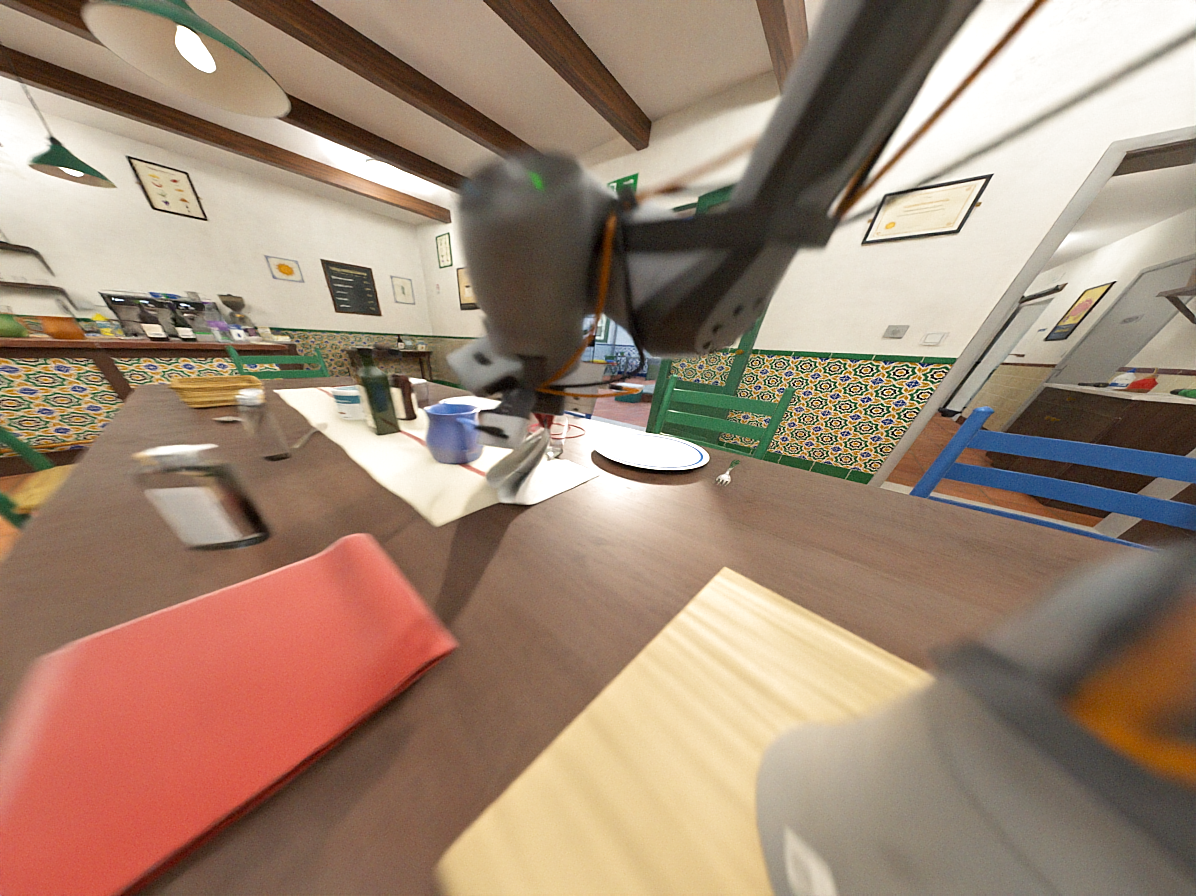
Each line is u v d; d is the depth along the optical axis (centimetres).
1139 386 180.5
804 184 13.6
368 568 28.5
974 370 460.6
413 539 37.2
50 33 164.2
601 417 358.1
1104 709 6.2
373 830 15.3
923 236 151.5
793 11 129.3
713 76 171.0
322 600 26.0
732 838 15.0
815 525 44.4
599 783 16.6
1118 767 5.9
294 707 18.5
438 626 23.9
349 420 86.1
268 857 14.3
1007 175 132.6
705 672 22.6
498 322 22.7
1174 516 55.1
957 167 12.6
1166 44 8.9
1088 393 186.0
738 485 56.5
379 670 20.3
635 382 719.4
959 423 417.0
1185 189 208.4
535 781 16.6
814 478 61.3
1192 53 103.9
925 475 73.7
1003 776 8.3
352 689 19.5
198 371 197.9
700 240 16.3
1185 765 5.5
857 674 23.0
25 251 238.2
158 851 13.3
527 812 15.5
